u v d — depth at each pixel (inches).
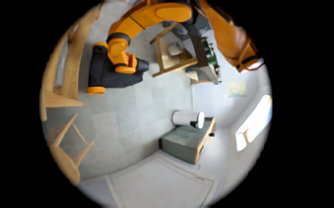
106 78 25.80
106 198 12.30
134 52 40.71
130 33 11.17
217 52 60.09
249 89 41.54
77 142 20.69
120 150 34.36
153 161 41.14
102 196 12.56
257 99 29.78
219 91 68.47
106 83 25.91
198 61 25.18
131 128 39.66
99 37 25.36
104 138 29.72
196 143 35.94
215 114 74.37
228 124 62.44
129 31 10.56
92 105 27.10
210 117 78.29
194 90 91.87
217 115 72.56
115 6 24.36
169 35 68.05
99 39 25.67
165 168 34.28
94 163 23.96
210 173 22.84
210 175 21.31
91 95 26.79
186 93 83.10
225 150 34.09
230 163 21.57
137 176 29.07
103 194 13.84
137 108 42.56
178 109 70.68
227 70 57.20
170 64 46.16
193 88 92.14
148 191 20.05
